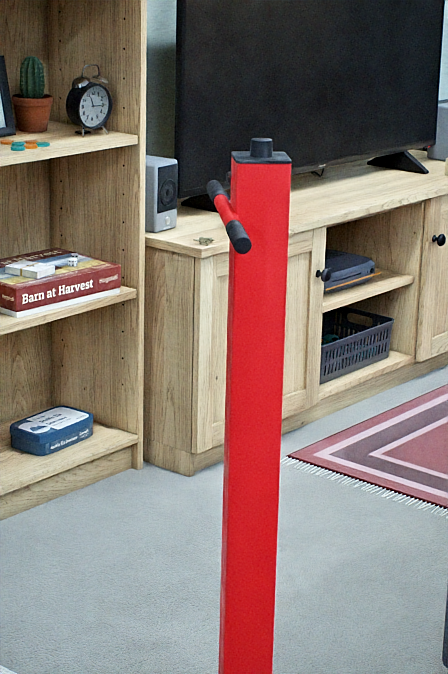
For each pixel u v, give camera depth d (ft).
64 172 11.201
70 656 8.608
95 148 10.312
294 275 11.706
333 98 12.692
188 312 10.899
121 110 10.682
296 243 11.596
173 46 12.277
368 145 13.252
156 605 9.242
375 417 12.563
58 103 11.091
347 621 9.104
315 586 9.548
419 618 9.165
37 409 11.733
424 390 13.332
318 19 12.300
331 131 12.767
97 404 11.492
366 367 13.102
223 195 6.143
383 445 11.937
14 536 10.157
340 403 12.752
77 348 11.510
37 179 11.229
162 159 11.100
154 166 10.919
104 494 10.890
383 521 10.554
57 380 11.741
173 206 11.171
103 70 10.717
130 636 8.854
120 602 9.268
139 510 10.630
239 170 5.781
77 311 10.503
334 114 12.751
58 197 11.301
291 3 11.977
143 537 10.194
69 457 10.797
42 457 10.783
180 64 11.102
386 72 13.240
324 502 10.852
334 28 12.499
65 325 11.546
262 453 6.133
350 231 13.632
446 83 15.718
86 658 8.591
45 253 11.052
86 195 11.097
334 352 12.638
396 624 9.083
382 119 13.342
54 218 11.378
